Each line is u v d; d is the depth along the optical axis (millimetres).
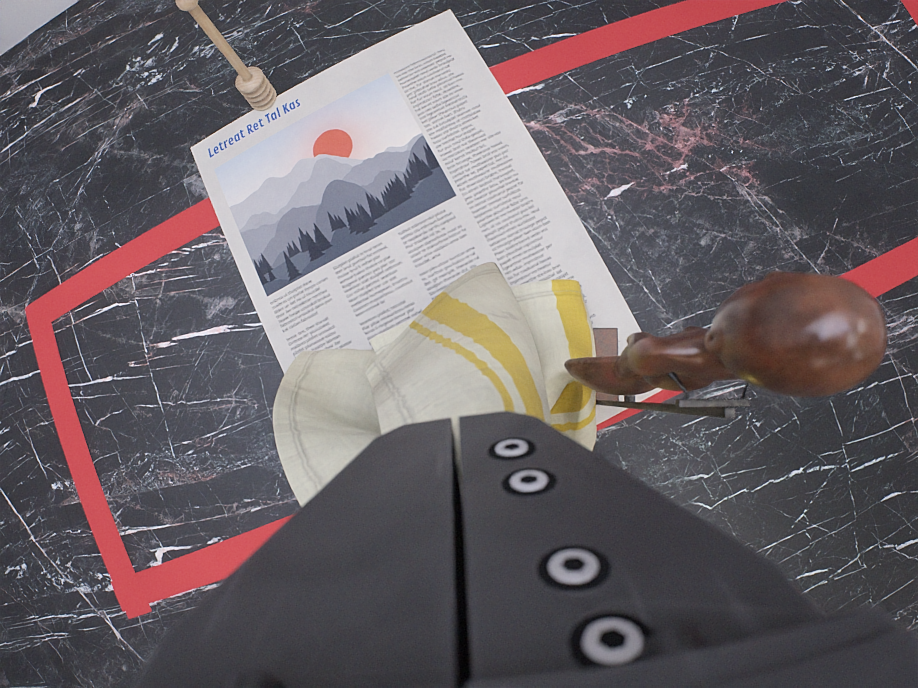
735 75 320
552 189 323
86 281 343
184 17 356
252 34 349
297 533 71
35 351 343
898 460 293
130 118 352
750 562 52
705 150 318
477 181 327
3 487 338
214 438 327
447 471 84
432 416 138
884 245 304
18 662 327
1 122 365
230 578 62
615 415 310
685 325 311
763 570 50
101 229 346
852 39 316
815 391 76
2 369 345
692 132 320
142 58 356
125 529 328
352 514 75
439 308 292
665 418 308
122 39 359
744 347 81
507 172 326
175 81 351
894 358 299
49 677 324
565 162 324
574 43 330
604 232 319
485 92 331
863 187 308
